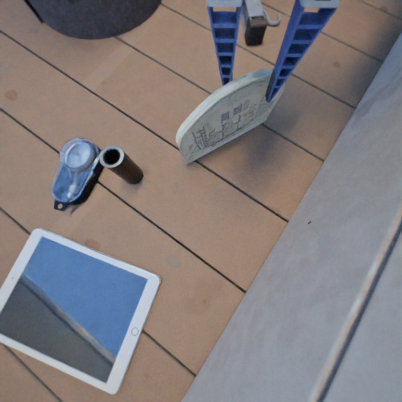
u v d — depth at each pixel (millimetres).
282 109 358
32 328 271
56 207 294
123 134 348
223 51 191
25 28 408
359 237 141
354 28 402
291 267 204
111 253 300
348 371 93
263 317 193
